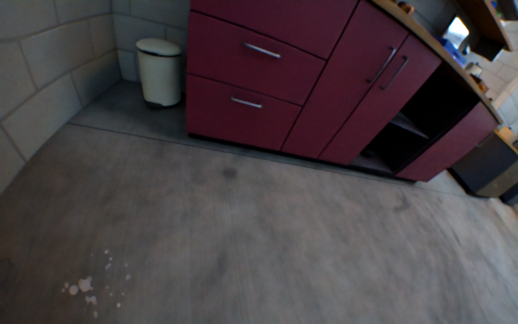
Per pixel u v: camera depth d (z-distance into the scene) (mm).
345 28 556
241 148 1047
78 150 663
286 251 691
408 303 676
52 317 295
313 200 947
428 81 1116
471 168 1991
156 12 874
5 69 361
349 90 741
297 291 594
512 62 1530
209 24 524
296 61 636
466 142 1073
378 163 1328
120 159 715
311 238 773
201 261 563
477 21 838
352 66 660
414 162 1202
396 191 1333
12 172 453
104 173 645
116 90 1028
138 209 604
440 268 892
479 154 1907
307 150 1017
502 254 1307
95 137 740
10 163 441
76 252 438
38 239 402
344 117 852
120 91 1035
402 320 611
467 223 1433
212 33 545
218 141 1000
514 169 1576
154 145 836
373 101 789
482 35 946
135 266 483
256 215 763
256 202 812
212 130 855
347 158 1102
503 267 1142
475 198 2067
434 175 1384
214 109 767
